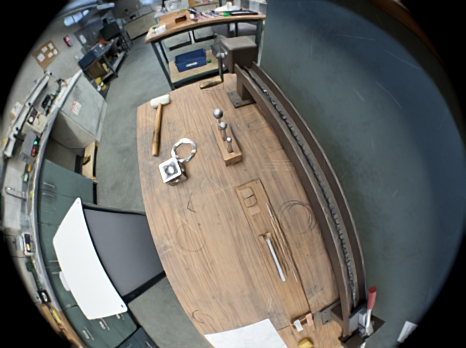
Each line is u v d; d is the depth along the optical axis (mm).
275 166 403
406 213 143
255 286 304
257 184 373
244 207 356
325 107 325
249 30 1557
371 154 230
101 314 170
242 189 370
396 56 65
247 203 347
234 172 401
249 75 377
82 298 174
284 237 344
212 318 269
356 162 286
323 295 276
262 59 493
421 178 101
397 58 65
